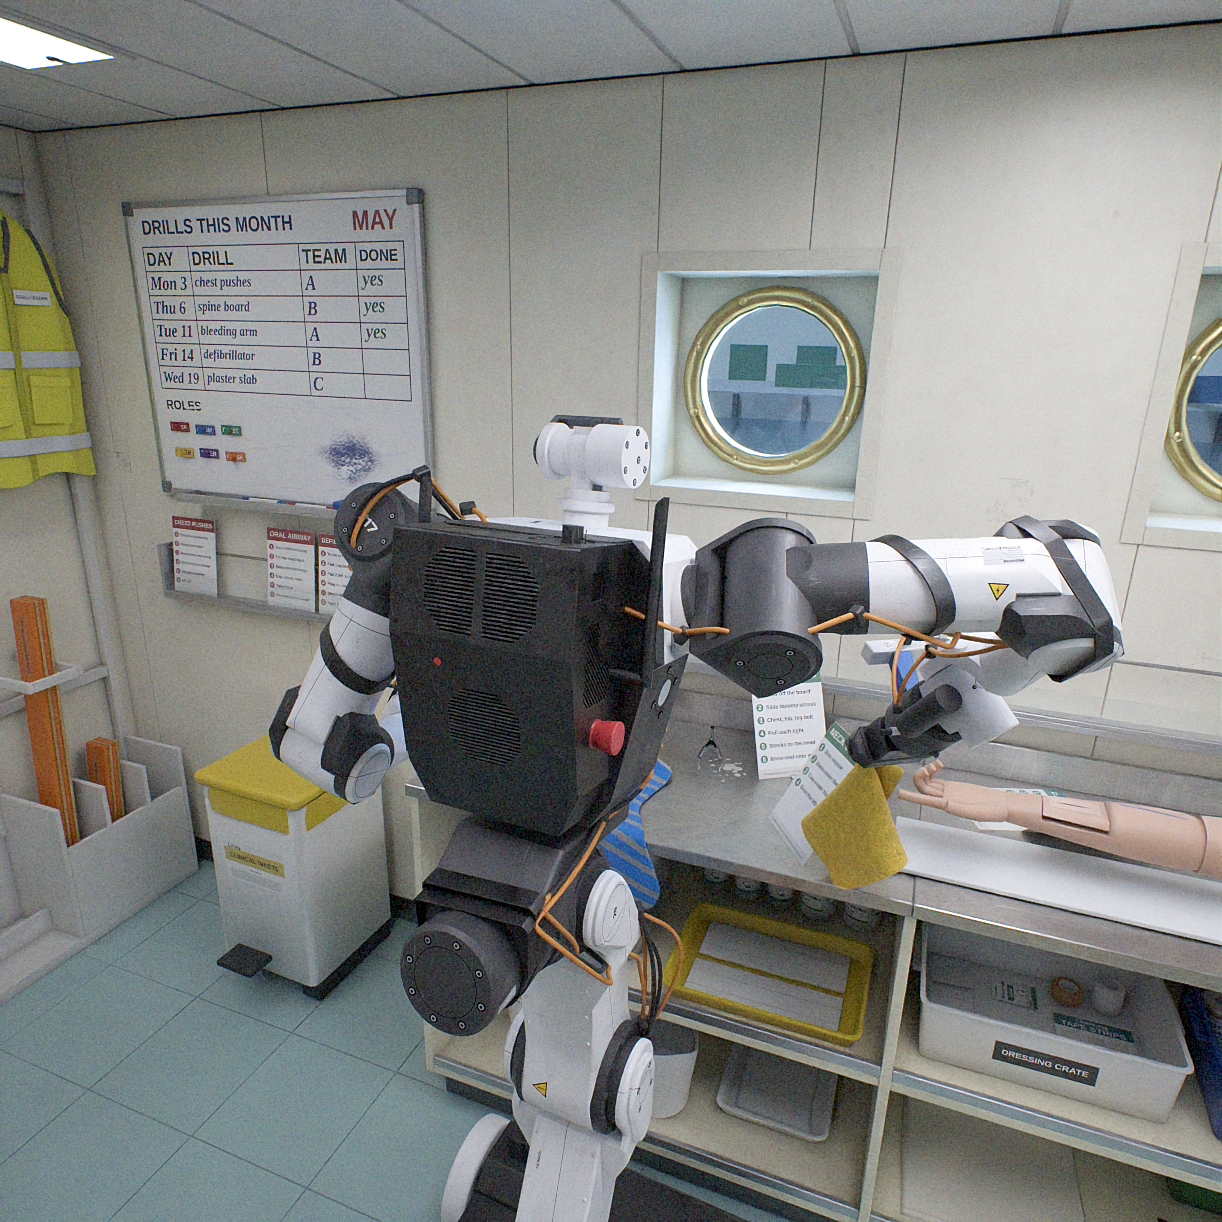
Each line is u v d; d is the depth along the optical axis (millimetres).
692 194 1565
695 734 1797
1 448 2004
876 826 1245
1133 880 1310
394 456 1948
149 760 2508
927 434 1533
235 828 2008
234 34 1374
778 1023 1473
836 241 1499
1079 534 784
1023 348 1440
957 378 1490
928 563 764
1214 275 1444
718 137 1522
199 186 1955
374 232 1807
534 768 792
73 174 2079
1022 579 746
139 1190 1620
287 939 2047
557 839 879
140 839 2370
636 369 1697
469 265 1766
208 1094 1827
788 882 1330
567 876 850
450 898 841
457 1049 1823
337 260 1859
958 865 1338
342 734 963
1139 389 1396
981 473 1519
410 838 2293
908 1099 1711
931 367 1500
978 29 1285
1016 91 1344
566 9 1241
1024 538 775
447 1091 1849
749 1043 1462
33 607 2075
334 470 2022
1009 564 751
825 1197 1500
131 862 2352
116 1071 1879
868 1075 1391
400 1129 1756
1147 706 1526
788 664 777
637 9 1235
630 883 1427
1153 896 1272
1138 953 1170
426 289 1812
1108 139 1318
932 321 1479
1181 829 1210
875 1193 1532
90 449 2238
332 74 1572
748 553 819
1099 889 1286
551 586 725
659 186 1585
